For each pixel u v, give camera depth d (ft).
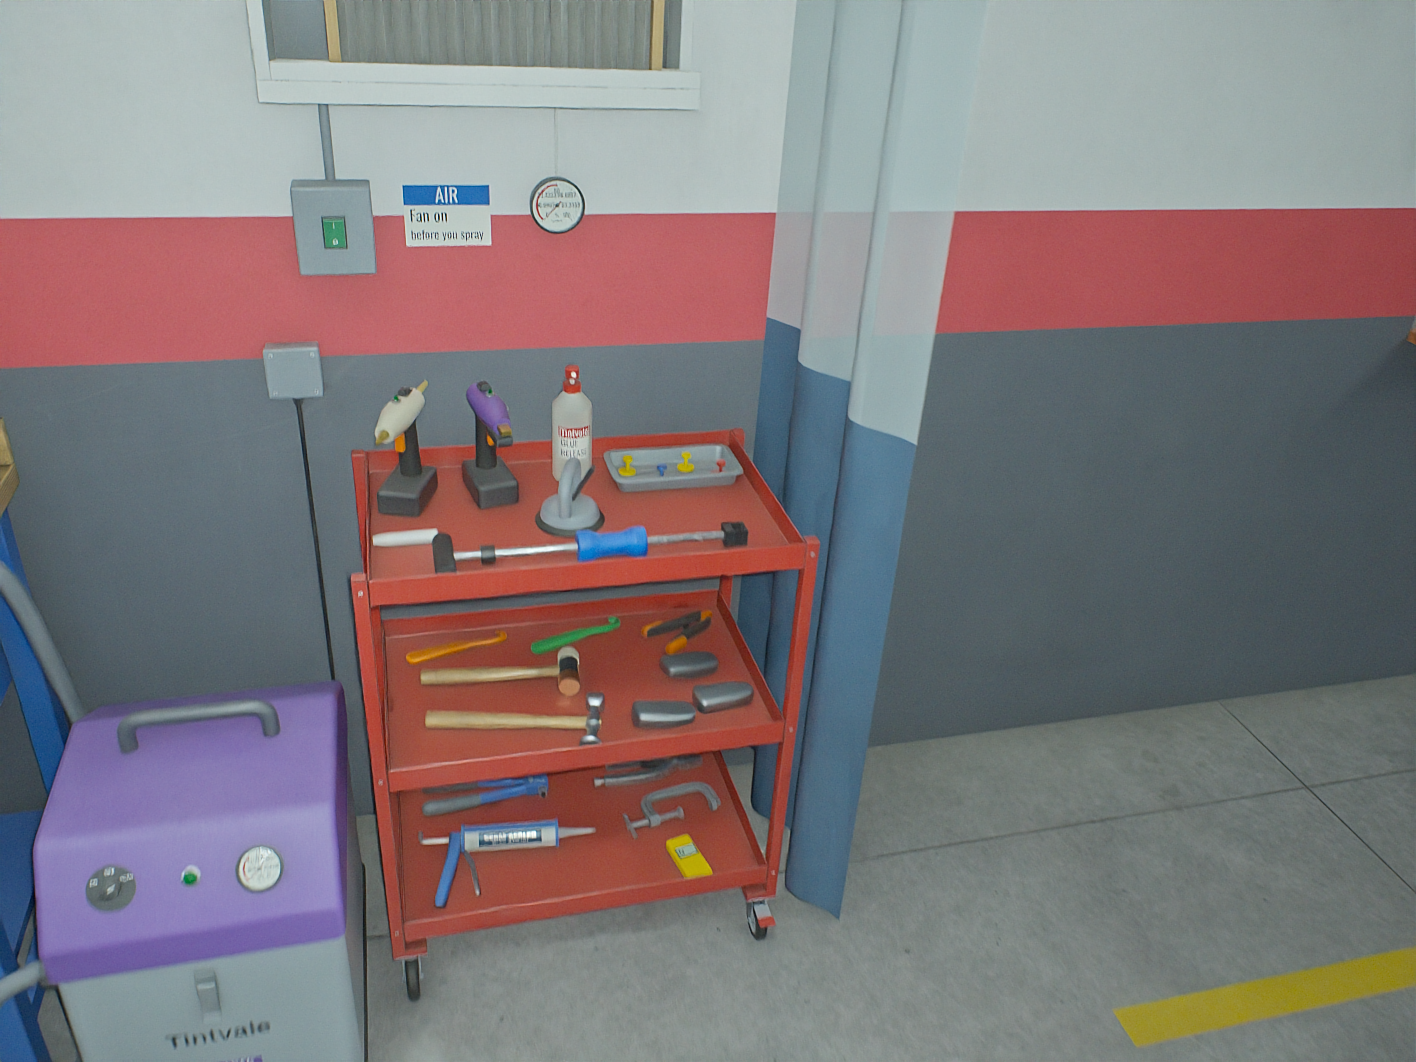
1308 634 9.808
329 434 6.668
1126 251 7.449
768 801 7.633
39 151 5.576
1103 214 7.269
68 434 6.282
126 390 6.246
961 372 7.582
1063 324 7.602
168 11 5.428
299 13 5.514
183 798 5.272
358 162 5.976
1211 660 9.651
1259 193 7.492
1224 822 8.599
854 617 6.018
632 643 7.344
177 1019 5.359
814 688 6.396
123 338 6.108
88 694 7.097
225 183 5.861
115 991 5.177
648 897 6.971
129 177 5.734
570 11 5.457
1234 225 7.564
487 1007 6.823
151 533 6.686
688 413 7.207
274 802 5.284
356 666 7.499
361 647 5.568
